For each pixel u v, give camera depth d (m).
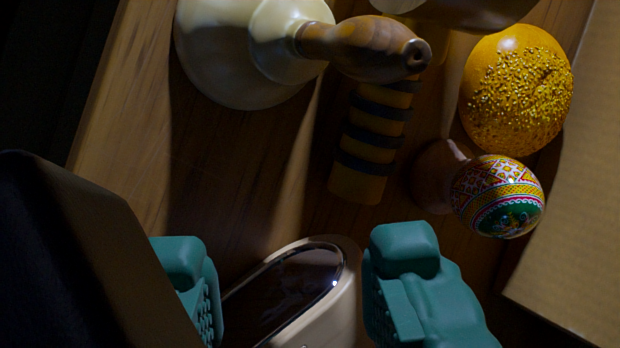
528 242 0.537
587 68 0.529
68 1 0.955
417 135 0.509
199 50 0.432
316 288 0.436
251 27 0.398
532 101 0.493
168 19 0.435
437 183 0.500
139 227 0.086
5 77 0.945
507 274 0.546
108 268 0.070
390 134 0.462
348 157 0.463
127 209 0.086
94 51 0.954
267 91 0.444
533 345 0.583
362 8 0.477
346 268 0.436
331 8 0.470
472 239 0.542
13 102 0.954
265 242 0.484
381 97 0.454
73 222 0.069
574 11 0.537
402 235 0.209
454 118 0.517
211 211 0.467
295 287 0.446
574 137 0.525
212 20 0.423
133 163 0.443
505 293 0.543
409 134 0.507
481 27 0.403
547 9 0.528
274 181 0.478
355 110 0.463
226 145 0.462
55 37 0.957
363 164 0.461
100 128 0.433
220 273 0.477
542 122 0.499
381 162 0.466
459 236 0.538
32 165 0.069
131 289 0.072
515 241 0.547
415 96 0.503
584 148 0.516
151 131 0.444
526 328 0.577
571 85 0.510
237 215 0.473
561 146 0.532
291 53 0.397
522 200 0.447
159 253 0.209
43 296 0.065
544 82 0.496
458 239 0.538
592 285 0.486
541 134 0.504
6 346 0.065
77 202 0.072
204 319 0.210
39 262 0.066
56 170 0.072
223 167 0.464
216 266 0.475
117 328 0.065
